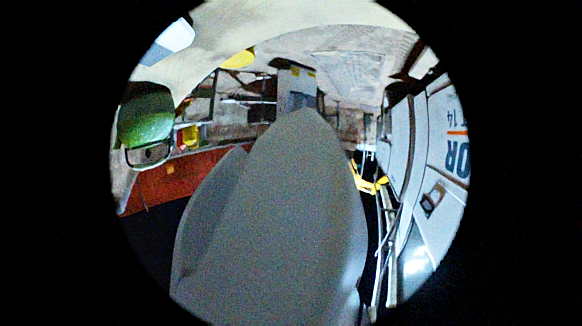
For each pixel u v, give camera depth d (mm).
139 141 101
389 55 628
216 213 54
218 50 98
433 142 363
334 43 786
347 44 743
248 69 1491
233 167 69
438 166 308
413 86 949
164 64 66
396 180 1025
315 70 1573
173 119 184
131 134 79
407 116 725
